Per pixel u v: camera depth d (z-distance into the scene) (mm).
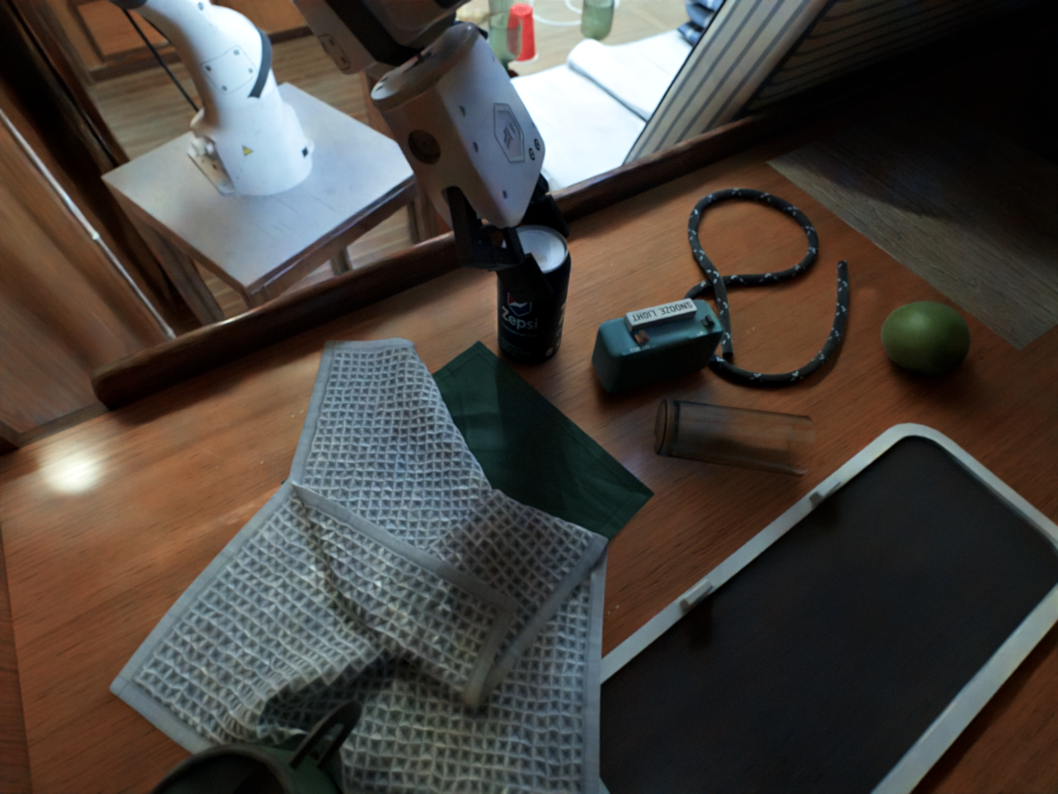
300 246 868
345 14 283
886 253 616
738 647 390
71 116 1507
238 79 796
